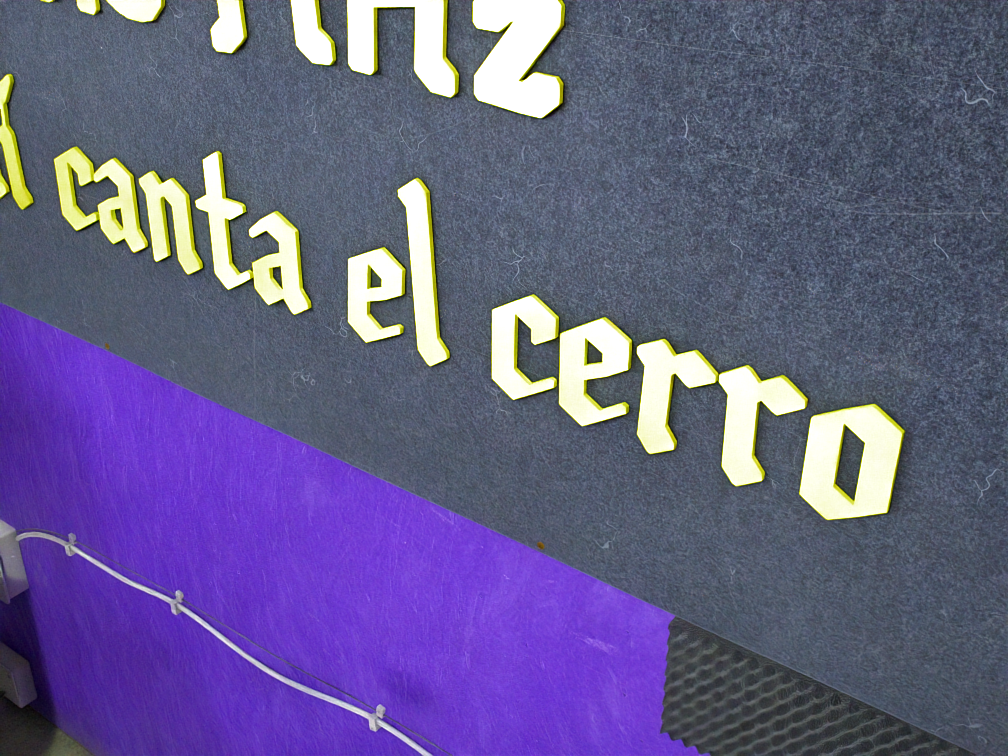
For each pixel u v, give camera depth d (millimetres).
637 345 821
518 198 834
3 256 1318
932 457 717
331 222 964
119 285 1196
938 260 666
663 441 834
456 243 888
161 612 1484
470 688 1145
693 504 848
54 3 1074
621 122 757
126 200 1119
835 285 711
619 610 974
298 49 908
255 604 1333
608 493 895
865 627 798
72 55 1089
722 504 832
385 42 851
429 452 1004
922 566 752
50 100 1140
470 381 938
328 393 1057
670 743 1001
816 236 706
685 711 950
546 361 880
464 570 1078
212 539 1334
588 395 865
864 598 789
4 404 1521
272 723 1421
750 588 847
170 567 1422
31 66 1137
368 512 1133
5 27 1137
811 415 758
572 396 870
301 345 1053
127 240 1145
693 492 843
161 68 1018
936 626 764
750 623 860
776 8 665
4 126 1199
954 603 748
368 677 1250
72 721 1815
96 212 1163
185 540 1373
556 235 826
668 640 926
